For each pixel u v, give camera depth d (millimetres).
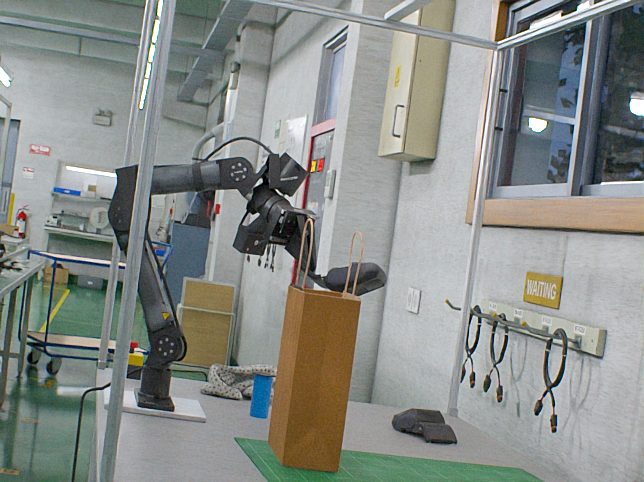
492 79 3053
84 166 18903
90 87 18876
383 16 5111
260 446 2174
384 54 5117
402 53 4760
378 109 5120
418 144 4582
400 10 2853
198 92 19171
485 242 3835
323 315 2036
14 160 18986
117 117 18965
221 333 10452
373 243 5136
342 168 5102
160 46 1653
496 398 3525
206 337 10427
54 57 18763
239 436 2260
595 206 2911
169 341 2389
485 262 3808
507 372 3460
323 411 2041
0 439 6269
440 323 4232
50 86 18768
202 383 2913
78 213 18825
